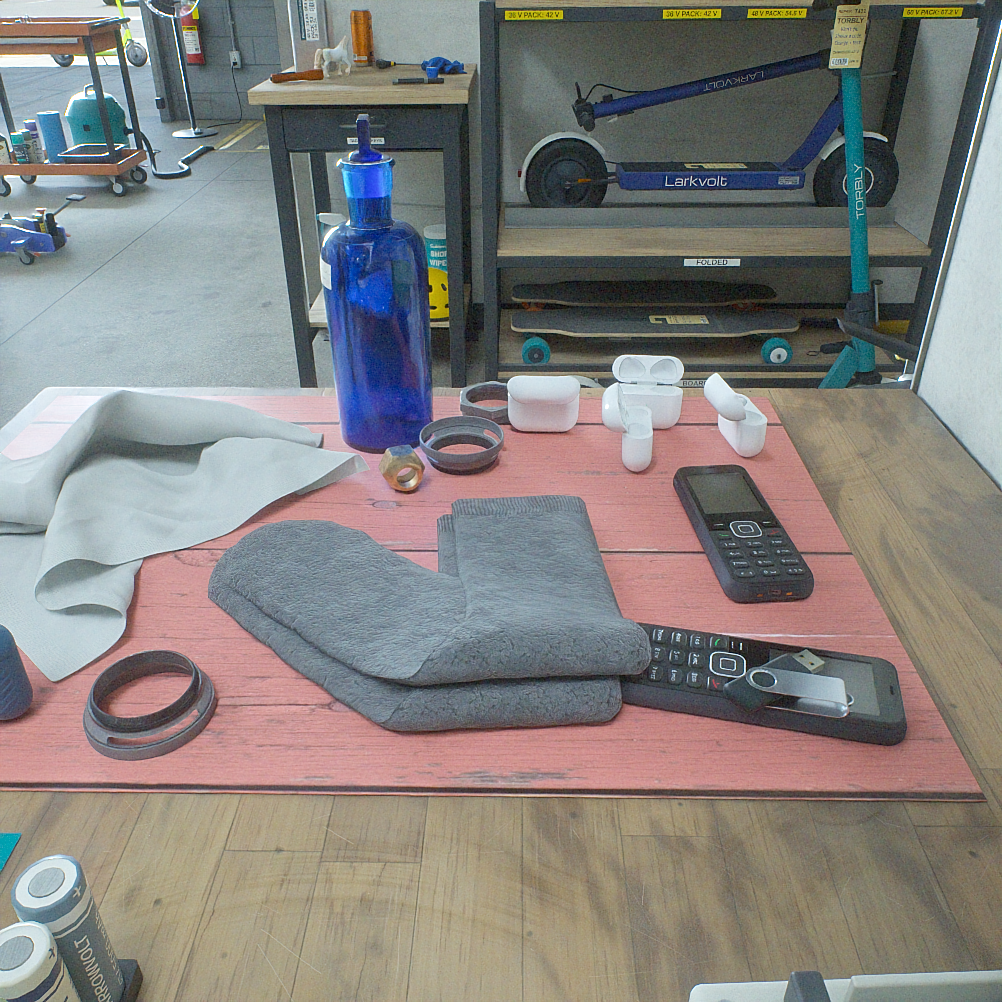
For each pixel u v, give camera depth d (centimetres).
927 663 47.9
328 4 264.4
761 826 39.1
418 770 41.8
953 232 70.5
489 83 238.5
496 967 33.9
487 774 41.6
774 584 51.5
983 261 66.3
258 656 48.6
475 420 68.4
